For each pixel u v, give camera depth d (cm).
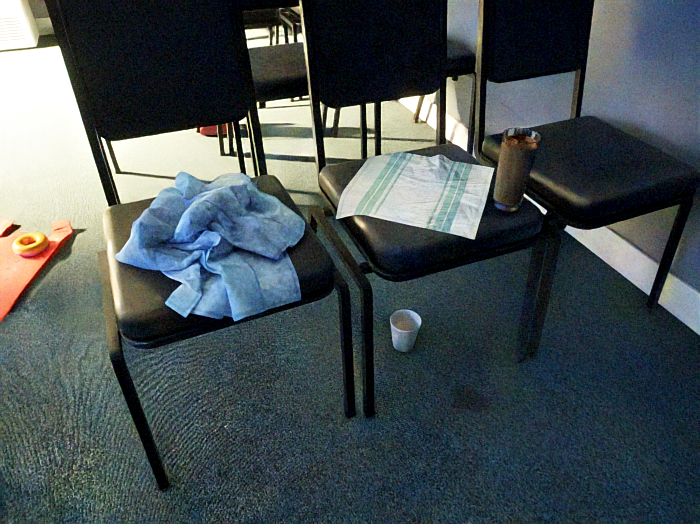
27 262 165.4
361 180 118.4
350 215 108.9
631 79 147.0
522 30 133.2
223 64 110.3
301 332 144.2
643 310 152.4
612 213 115.8
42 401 125.5
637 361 137.1
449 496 107.9
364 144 200.2
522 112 192.1
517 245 108.4
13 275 160.6
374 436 118.8
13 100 274.5
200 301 86.1
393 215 107.1
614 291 158.9
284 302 92.0
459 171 121.9
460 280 162.3
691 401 127.2
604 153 130.4
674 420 122.9
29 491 108.0
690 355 138.9
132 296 87.2
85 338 141.8
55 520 103.3
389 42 120.9
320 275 94.2
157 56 104.7
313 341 141.6
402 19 119.9
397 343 137.0
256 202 106.5
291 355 137.6
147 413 123.1
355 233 109.1
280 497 107.4
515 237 106.9
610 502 107.2
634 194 116.1
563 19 136.8
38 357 136.3
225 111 114.2
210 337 142.5
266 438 118.2
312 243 99.5
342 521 103.7
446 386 130.1
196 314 87.0
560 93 172.7
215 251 89.5
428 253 100.0
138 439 117.7
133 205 109.5
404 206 109.8
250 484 109.6
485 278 163.2
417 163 125.1
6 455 114.3
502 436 119.1
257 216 102.3
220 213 94.7
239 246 93.0
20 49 343.8
